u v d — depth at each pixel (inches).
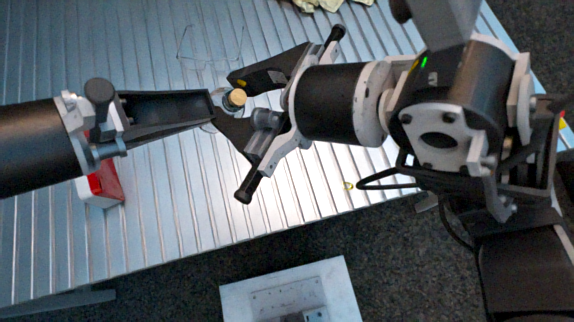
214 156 25.31
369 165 25.25
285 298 32.23
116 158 25.51
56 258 22.69
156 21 30.32
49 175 7.37
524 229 11.04
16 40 29.81
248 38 29.98
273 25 30.48
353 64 7.52
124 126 7.35
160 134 10.01
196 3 31.50
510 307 8.25
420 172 8.29
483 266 9.49
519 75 5.88
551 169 6.92
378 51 28.60
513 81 5.88
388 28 29.88
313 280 32.79
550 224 10.45
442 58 5.23
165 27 30.04
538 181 7.12
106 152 7.85
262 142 8.41
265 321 30.93
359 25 29.88
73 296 40.04
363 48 28.75
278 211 23.60
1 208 24.33
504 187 7.25
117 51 29.14
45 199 24.26
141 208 24.35
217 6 30.85
